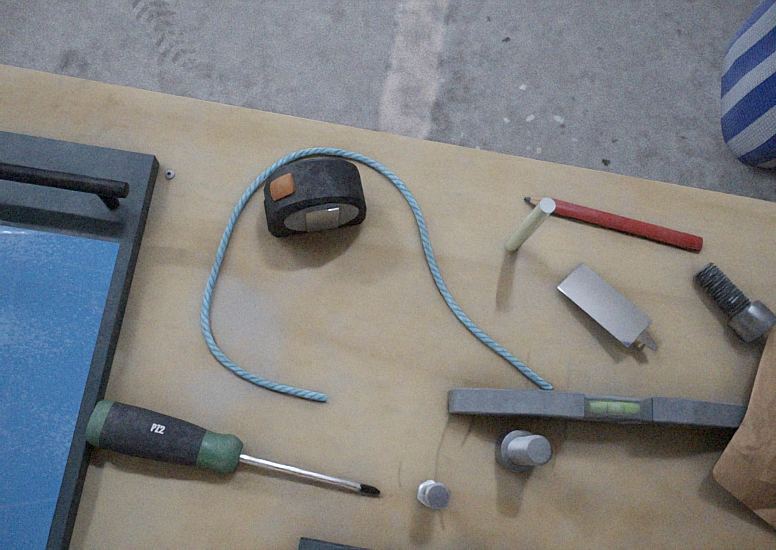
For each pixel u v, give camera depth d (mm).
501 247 582
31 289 528
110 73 1425
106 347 522
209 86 1433
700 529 538
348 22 1492
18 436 502
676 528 537
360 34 1487
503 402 516
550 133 1463
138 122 586
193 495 518
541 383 551
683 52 1534
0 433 501
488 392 521
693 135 1486
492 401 519
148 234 563
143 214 555
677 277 587
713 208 604
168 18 1464
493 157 601
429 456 537
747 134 1407
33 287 528
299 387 542
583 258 585
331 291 563
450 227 583
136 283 553
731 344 576
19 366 513
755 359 574
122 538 507
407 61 1480
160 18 1463
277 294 559
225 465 502
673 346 572
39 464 498
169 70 1436
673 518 539
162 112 589
